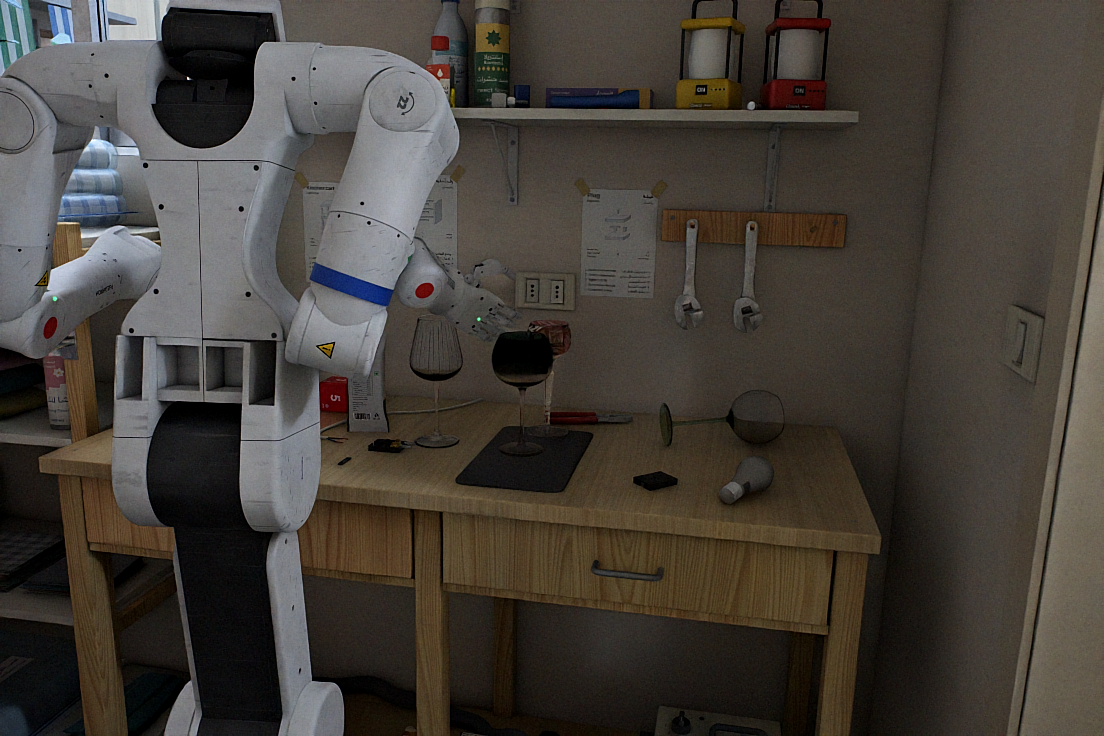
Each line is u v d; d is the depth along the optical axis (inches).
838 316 65.68
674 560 50.14
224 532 41.45
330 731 47.63
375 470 55.15
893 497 67.68
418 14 67.12
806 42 56.97
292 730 44.86
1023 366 39.42
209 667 44.21
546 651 76.35
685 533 48.76
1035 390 37.39
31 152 39.66
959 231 53.37
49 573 70.84
